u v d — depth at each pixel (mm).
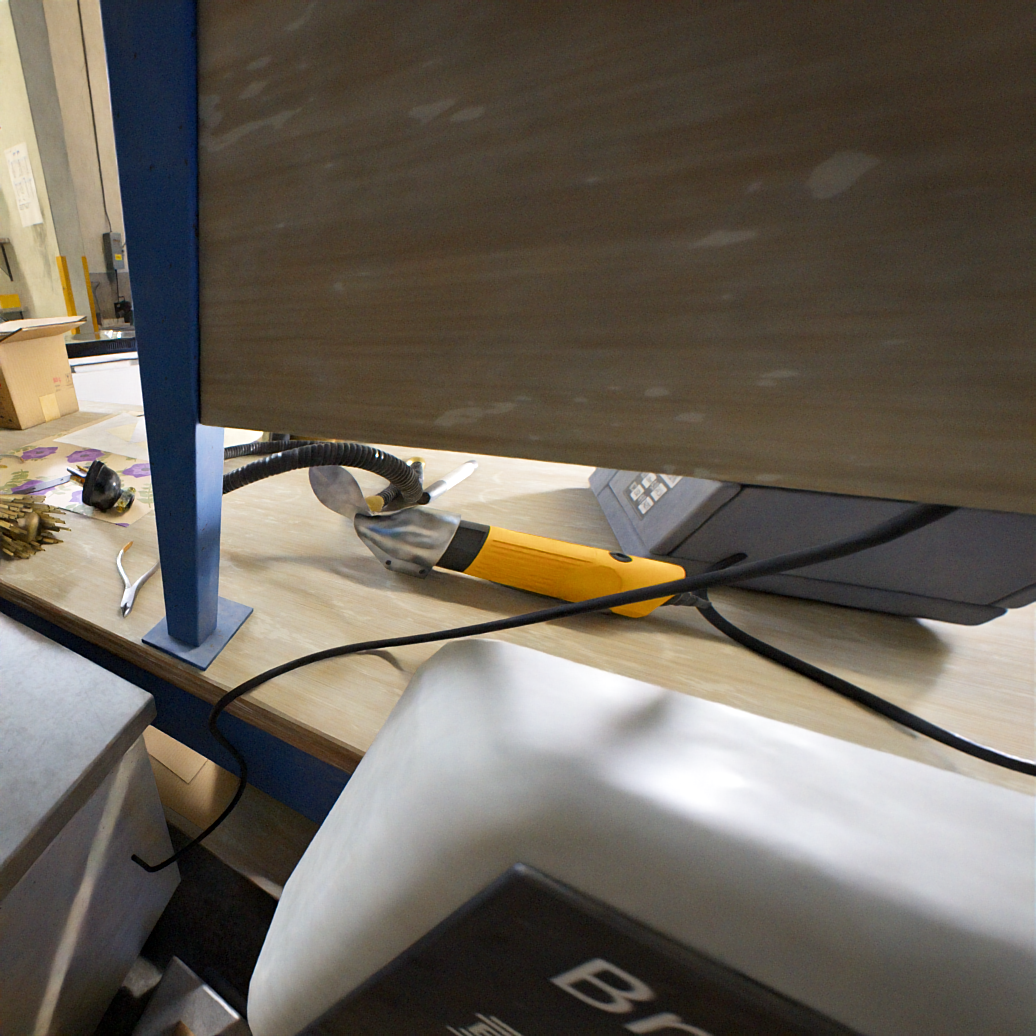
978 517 203
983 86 52
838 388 72
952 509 105
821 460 78
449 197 84
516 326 90
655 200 71
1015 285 59
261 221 104
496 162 78
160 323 135
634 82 65
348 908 75
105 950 437
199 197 109
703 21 59
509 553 262
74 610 308
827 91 58
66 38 2949
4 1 1694
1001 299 60
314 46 81
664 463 90
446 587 298
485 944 53
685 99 64
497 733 55
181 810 771
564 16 65
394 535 292
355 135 86
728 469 86
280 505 429
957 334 63
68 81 3068
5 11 1714
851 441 75
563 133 72
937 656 220
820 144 60
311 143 90
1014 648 221
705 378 80
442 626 266
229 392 139
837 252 65
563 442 98
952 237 59
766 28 57
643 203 72
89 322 2622
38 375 754
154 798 361
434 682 80
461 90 75
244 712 243
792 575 253
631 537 305
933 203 58
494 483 435
